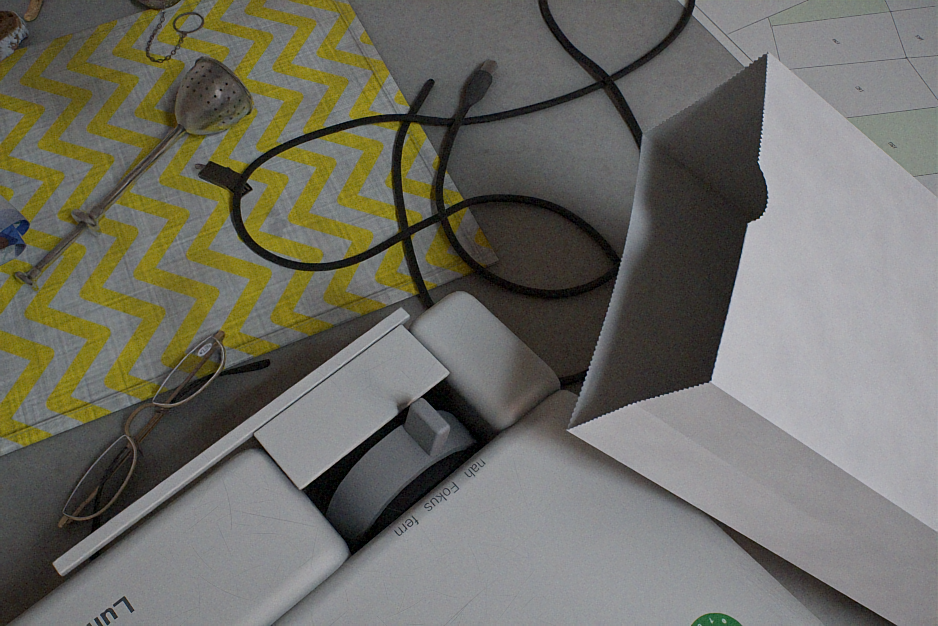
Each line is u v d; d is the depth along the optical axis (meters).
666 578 0.378
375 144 0.643
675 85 0.669
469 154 0.640
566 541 0.387
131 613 0.376
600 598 0.374
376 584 0.380
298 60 0.688
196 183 0.629
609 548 0.385
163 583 0.382
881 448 0.334
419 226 0.594
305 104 0.664
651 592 0.375
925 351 0.365
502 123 0.654
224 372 0.553
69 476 0.523
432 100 0.667
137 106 0.667
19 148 0.649
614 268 0.576
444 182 0.623
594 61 0.684
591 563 0.382
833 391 0.327
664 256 0.408
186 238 0.605
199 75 0.618
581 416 0.358
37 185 0.631
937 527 0.339
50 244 0.605
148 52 0.693
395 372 0.431
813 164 0.361
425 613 0.373
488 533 0.390
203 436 0.534
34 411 0.542
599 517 0.392
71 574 0.494
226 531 0.393
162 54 0.694
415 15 0.714
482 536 0.389
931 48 0.681
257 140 0.647
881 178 0.390
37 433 0.534
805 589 0.480
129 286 0.586
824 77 0.669
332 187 0.624
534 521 0.392
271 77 0.679
